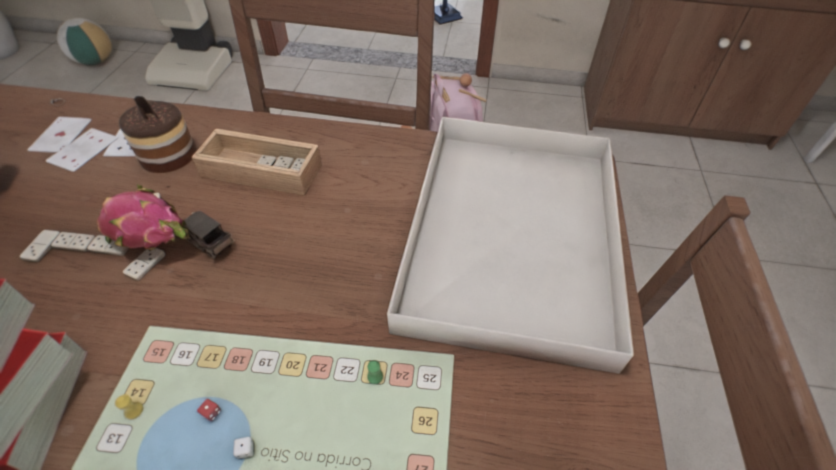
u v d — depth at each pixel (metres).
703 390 1.324
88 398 0.506
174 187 0.717
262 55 2.434
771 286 1.565
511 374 0.537
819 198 1.848
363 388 0.519
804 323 1.475
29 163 0.743
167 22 2.149
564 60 2.243
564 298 0.602
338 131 0.818
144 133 0.683
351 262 0.634
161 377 0.521
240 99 2.174
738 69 1.784
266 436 0.484
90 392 0.510
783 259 1.642
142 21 2.400
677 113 1.954
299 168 0.733
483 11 2.125
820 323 1.477
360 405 0.507
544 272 0.628
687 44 1.742
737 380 0.458
